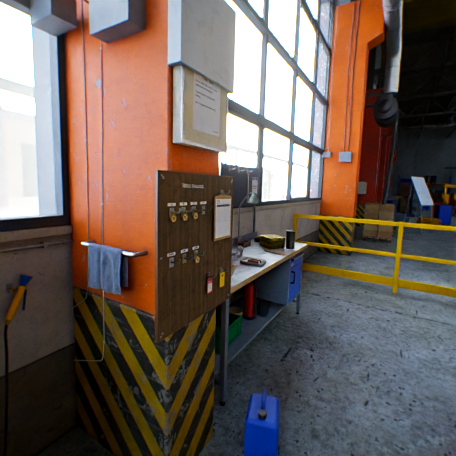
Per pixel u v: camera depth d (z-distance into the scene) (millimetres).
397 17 5556
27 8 1344
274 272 3033
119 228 1383
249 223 3585
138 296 1350
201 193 1369
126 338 1423
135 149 1281
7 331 1387
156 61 1175
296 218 4920
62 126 1521
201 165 1380
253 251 2865
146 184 1262
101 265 1327
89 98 1424
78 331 1649
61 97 1504
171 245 1214
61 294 1601
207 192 1411
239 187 3117
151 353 1334
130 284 1374
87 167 1476
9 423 1428
